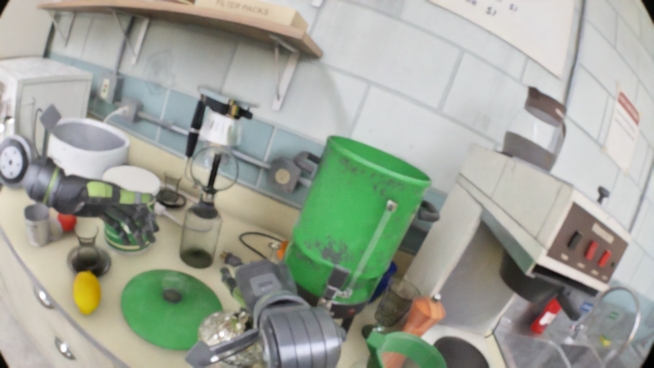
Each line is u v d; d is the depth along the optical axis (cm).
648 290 74.8
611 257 27.9
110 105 89.3
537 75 67.4
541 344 77.7
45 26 72.7
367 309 70.5
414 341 39.6
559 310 77.1
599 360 64.7
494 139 75.0
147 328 38.0
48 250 39.8
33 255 35.6
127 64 84.1
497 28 65.5
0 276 50.9
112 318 37.6
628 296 78.3
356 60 75.2
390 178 42.2
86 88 75.7
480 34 67.7
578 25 58.5
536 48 64.6
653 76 51.6
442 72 72.6
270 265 39.3
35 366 55.0
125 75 85.2
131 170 56.6
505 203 44.0
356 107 78.6
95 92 87.5
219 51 79.3
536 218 33.8
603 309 80.4
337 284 42.3
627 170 66.3
